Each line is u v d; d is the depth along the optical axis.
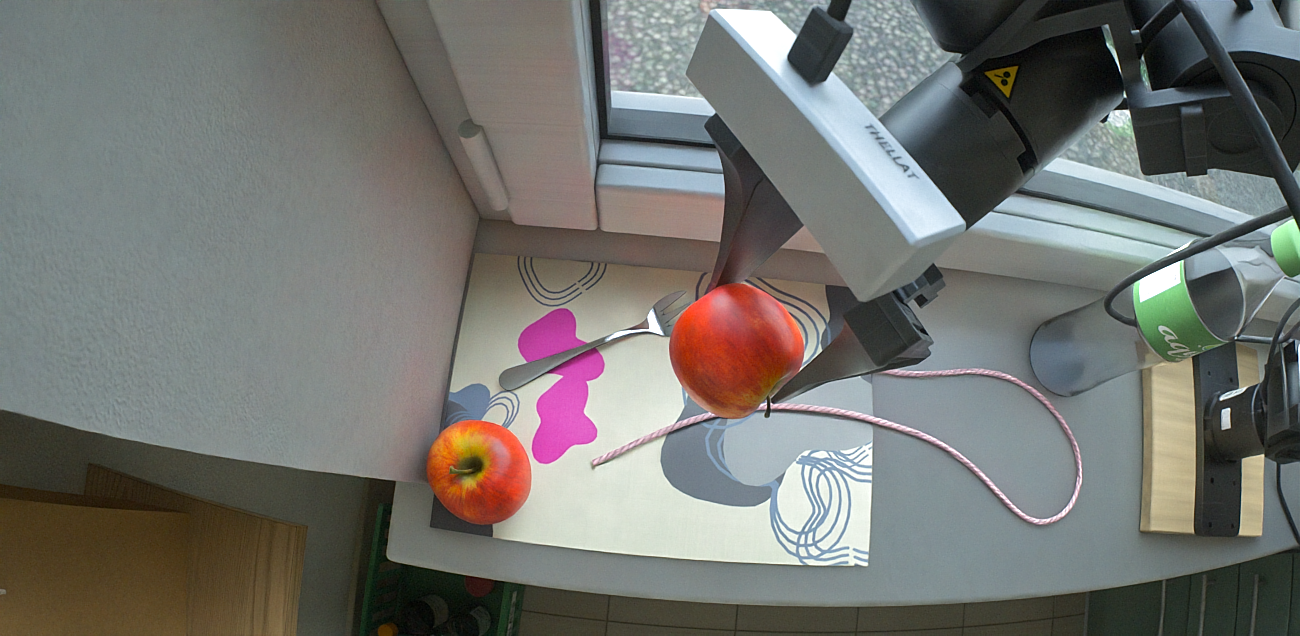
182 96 0.132
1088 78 0.156
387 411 0.306
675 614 1.248
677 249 0.437
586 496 0.378
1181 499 0.353
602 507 0.376
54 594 0.265
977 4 0.141
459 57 0.237
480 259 0.431
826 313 0.418
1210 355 0.382
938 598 0.355
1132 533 0.361
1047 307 0.423
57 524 0.283
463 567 0.365
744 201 0.238
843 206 0.131
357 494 1.138
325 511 1.002
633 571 0.365
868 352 0.173
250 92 0.163
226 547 0.436
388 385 0.305
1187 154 0.131
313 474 0.958
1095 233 0.335
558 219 0.384
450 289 0.396
